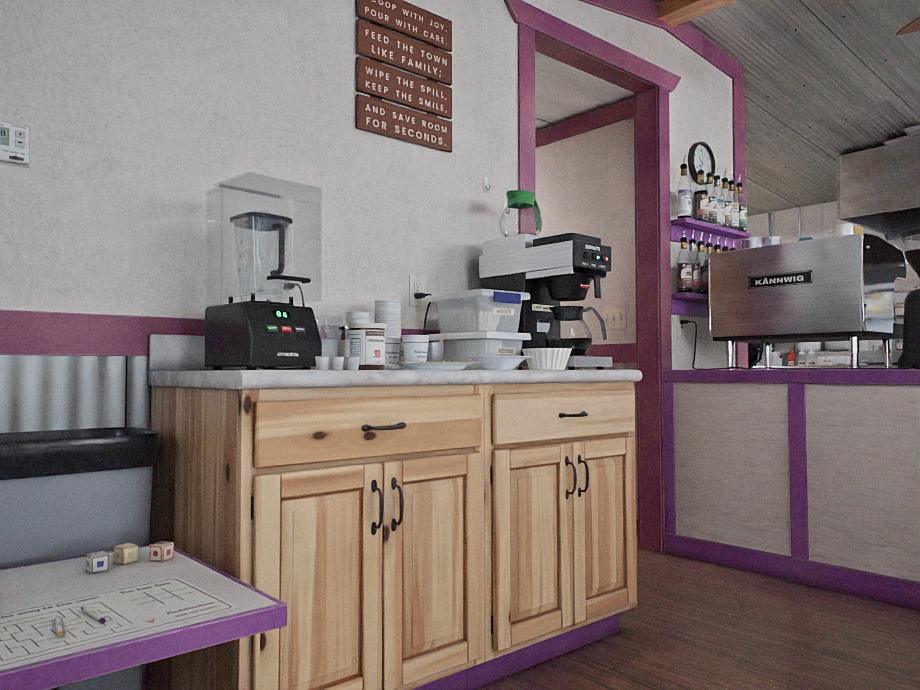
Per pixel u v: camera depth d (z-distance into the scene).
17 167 1.799
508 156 2.947
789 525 3.136
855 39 3.891
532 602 2.087
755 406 3.260
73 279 1.873
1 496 1.500
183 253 2.061
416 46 2.615
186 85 2.081
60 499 1.570
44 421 1.815
